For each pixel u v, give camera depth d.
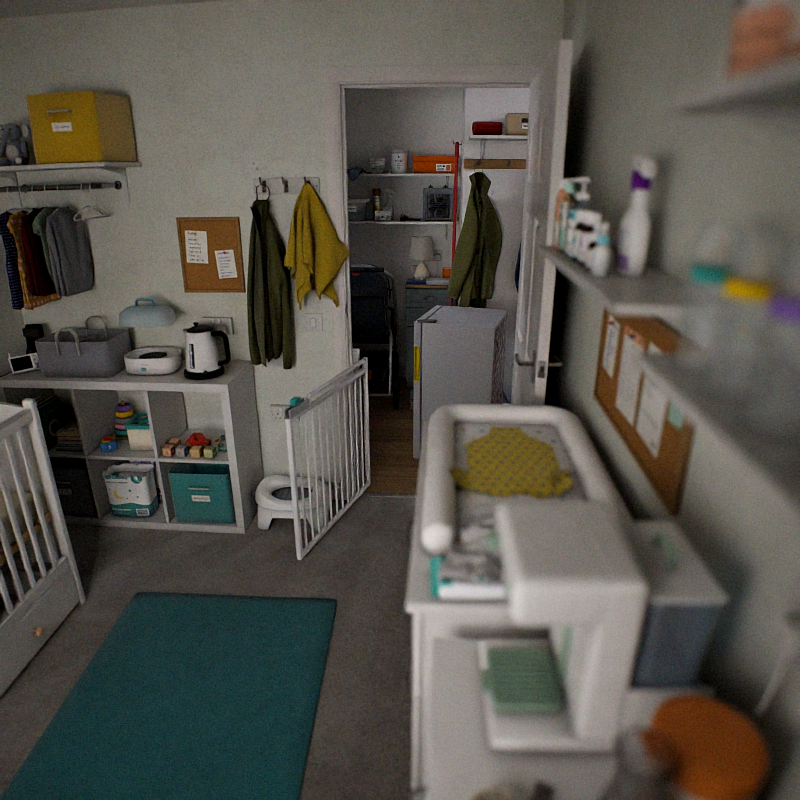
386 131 4.356
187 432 2.992
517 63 2.352
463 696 0.922
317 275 2.618
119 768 1.653
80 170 2.622
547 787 0.772
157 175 2.610
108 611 2.301
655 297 0.952
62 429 2.785
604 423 1.648
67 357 2.614
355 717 1.853
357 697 1.928
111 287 2.813
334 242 2.600
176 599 2.364
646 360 0.760
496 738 0.817
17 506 2.028
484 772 0.797
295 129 2.503
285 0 2.324
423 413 3.430
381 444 3.771
